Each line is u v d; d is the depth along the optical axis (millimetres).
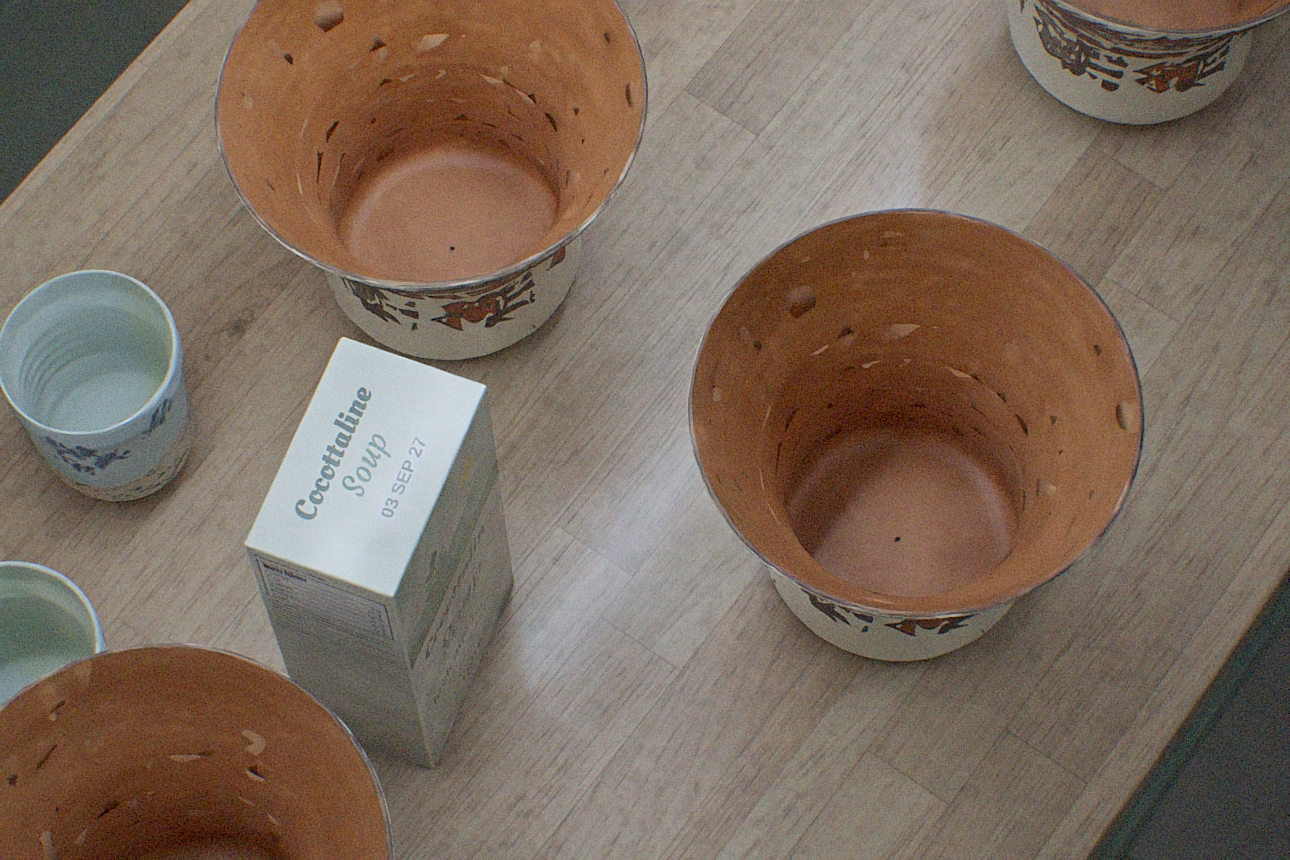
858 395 1332
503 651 1348
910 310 1300
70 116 839
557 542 1369
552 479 1381
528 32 1353
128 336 1353
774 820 1315
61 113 834
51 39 806
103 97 1466
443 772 1325
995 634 1349
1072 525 1243
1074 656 1344
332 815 1202
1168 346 1406
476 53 1370
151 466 1336
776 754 1327
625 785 1322
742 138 1453
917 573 1348
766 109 1459
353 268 1298
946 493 1363
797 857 1308
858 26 1478
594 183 1315
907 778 1322
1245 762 2278
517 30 1356
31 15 791
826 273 1282
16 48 794
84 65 830
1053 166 1445
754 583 1360
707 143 1452
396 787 1322
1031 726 1331
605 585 1360
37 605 1283
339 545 1157
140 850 1283
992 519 1358
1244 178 1442
